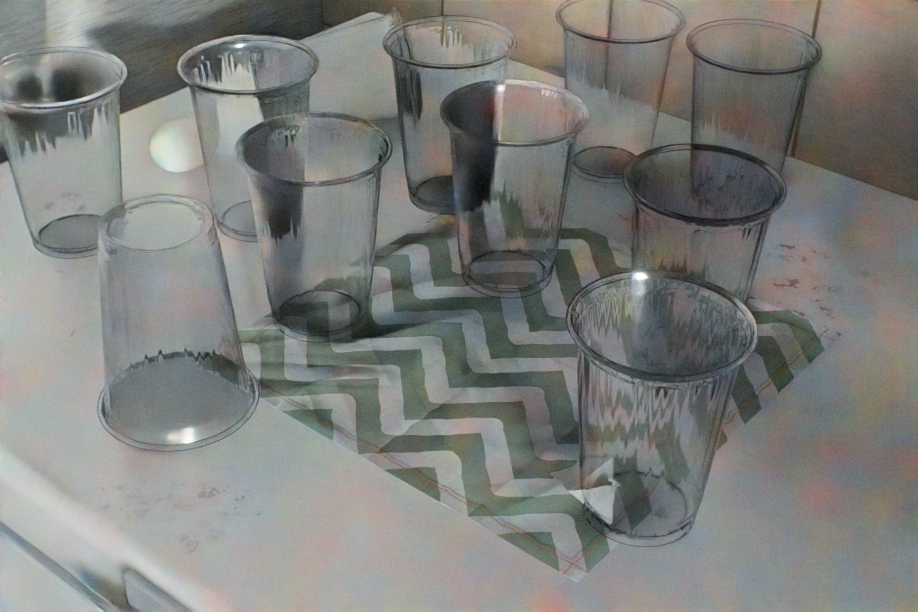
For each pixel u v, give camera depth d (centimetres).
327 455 78.8
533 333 89.0
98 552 73.8
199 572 70.9
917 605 70.1
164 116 114.3
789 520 75.1
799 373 86.4
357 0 146.4
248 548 72.4
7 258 95.5
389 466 78.0
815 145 118.1
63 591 80.2
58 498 75.6
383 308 91.2
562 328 89.7
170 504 75.1
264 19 144.7
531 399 83.4
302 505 75.3
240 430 80.5
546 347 87.9
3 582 85.8
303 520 74.3
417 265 95.7
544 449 79.4
